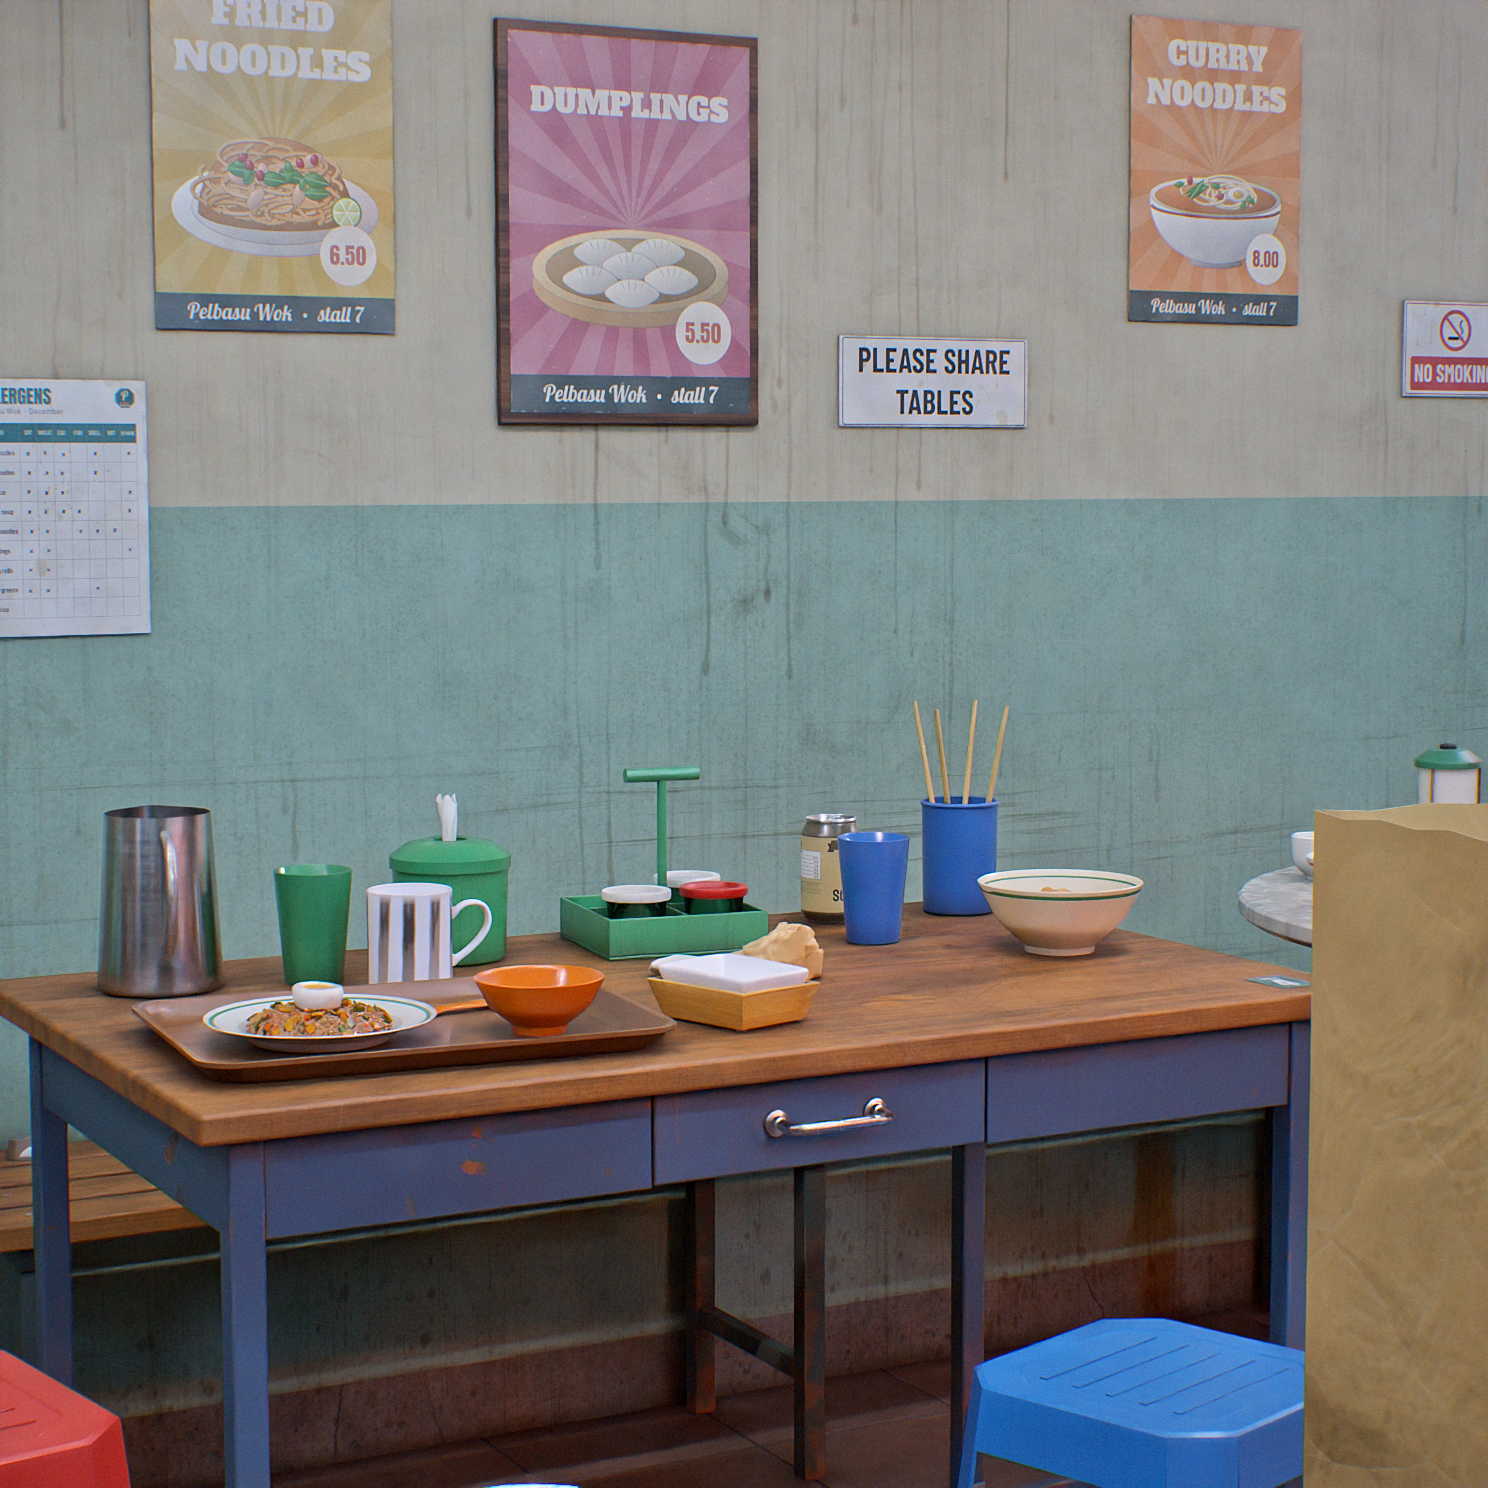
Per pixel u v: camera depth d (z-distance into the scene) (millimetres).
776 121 3810
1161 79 4088
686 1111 2498
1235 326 4191
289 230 3504
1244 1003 2727
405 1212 2381
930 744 4004
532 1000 2514
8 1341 3458
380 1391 3693
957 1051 2577
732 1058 2471
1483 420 4427
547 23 3632
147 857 2731
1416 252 4338
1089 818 4141
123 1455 2055
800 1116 2552
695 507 3801
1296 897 3373
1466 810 946
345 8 3514
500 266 3630
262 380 3508
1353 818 927
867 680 3947
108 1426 2036
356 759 3606
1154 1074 2733
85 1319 3501
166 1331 3551
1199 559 4195
